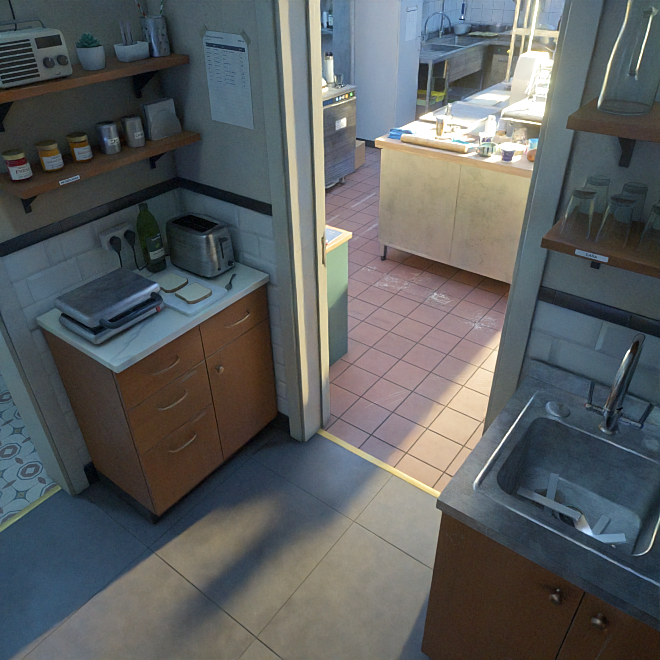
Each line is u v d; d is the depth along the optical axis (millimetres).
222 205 2300
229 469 2634
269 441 2773
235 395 2442
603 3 1198
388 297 3839
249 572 2207
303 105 1932
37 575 2214
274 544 2306
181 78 2098
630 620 1217
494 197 3468
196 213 2349
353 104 5145
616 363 1577
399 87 5997
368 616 2056
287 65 1808
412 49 5951
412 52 5970
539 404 1642
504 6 7328
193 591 2148
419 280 4017
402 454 2688
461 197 3605
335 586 2153
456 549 1475
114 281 2040
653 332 1466
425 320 3604
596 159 1361
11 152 1724
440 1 7078
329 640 1989
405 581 2164
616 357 1572
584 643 1342
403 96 6119
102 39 1942
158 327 2007
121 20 1972
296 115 1921
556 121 1362
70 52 1872
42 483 2588
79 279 2183
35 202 1946
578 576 1211
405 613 2063
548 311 1630
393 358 3292
